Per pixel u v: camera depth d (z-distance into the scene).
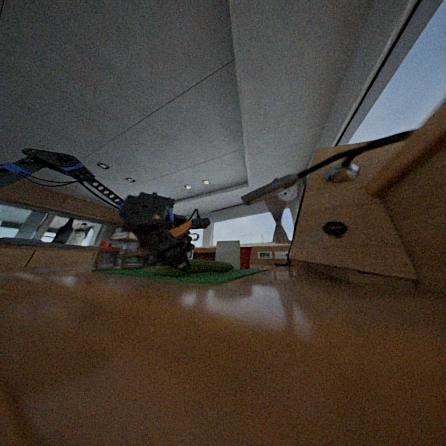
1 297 0.135
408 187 0.185
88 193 1.940
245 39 0.497
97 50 0.613
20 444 0.057
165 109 0.844
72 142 1.101
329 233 0.248
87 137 1.052
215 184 1.623
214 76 0.689
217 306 0.054
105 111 0.865
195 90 0.747
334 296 0.131
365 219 0.238
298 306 0.100
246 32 0.482
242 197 0.281
